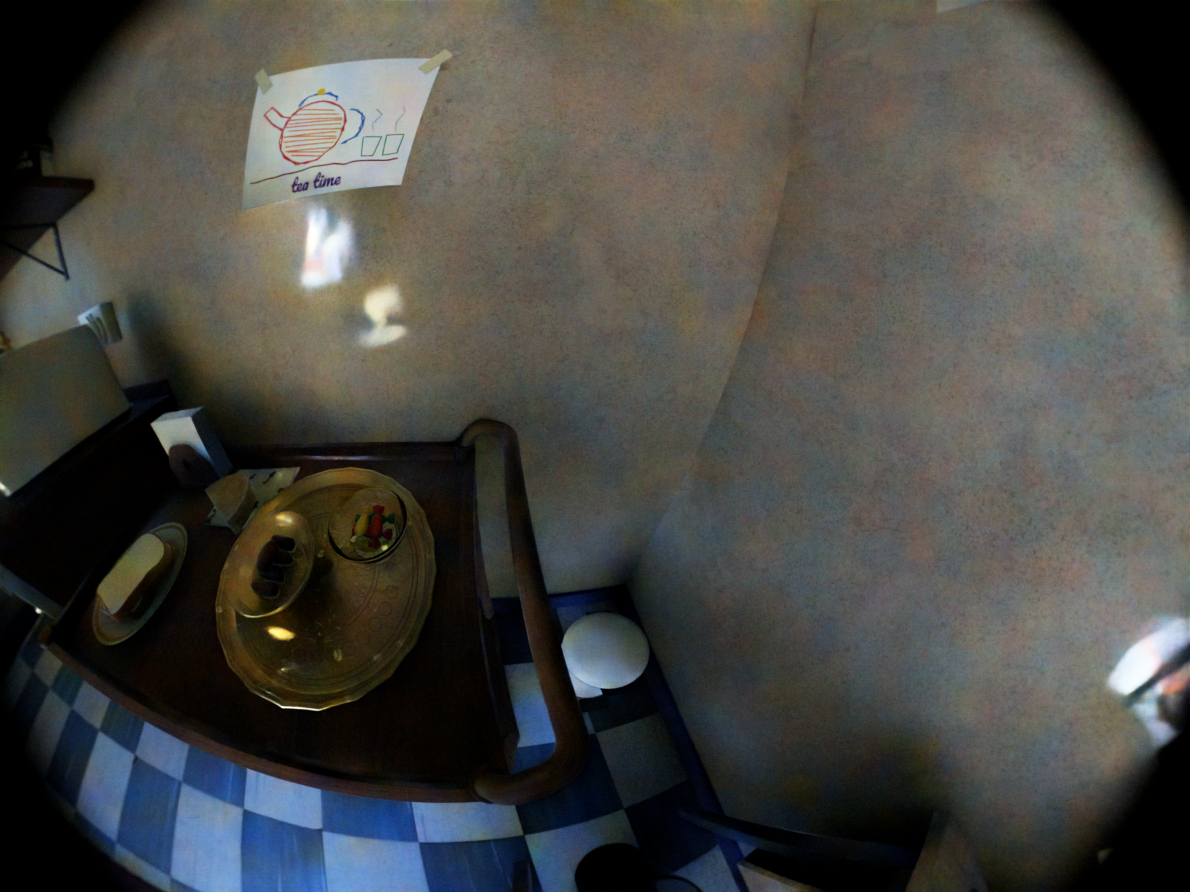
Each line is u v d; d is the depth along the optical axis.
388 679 0.135
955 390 0.119
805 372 0.353
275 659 0.084
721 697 0.446
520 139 0.181
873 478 0.245
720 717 0.426
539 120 0.165
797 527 0.372
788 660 0.323
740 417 0.506
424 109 0.105
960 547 0.108
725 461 0.549
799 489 0.375
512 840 0.210
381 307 0.272
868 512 0.248
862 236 0.181
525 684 0.665
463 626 0.205
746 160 0.233
